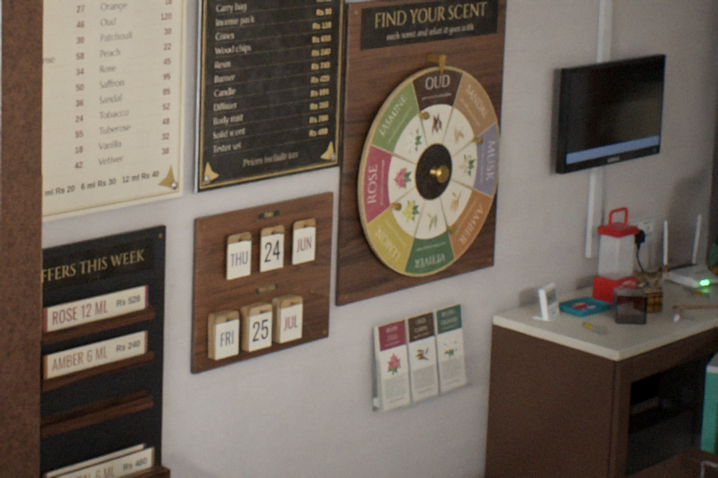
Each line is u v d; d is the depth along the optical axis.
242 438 4.118
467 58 4.479
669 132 5.190
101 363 3.724
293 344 4.172
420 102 4.333
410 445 4.547
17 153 3.224
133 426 3.855
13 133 3.212
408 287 4.435
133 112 3.735
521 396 4.663
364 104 4.235
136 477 3.762
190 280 3.939
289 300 4.092
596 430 4.492
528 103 4.704
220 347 3.964
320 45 4.100
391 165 4.289
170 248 3.885
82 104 3.638
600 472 4.493
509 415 4.698
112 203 3.728
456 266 4.557
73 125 3.629
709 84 5.306
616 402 4.441
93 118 3.663
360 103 4.225
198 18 3.855
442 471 4.653
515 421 4.685
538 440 4.633
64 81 3.598
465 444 4.707
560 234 4.880
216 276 3.970
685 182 5.284
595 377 4.480
